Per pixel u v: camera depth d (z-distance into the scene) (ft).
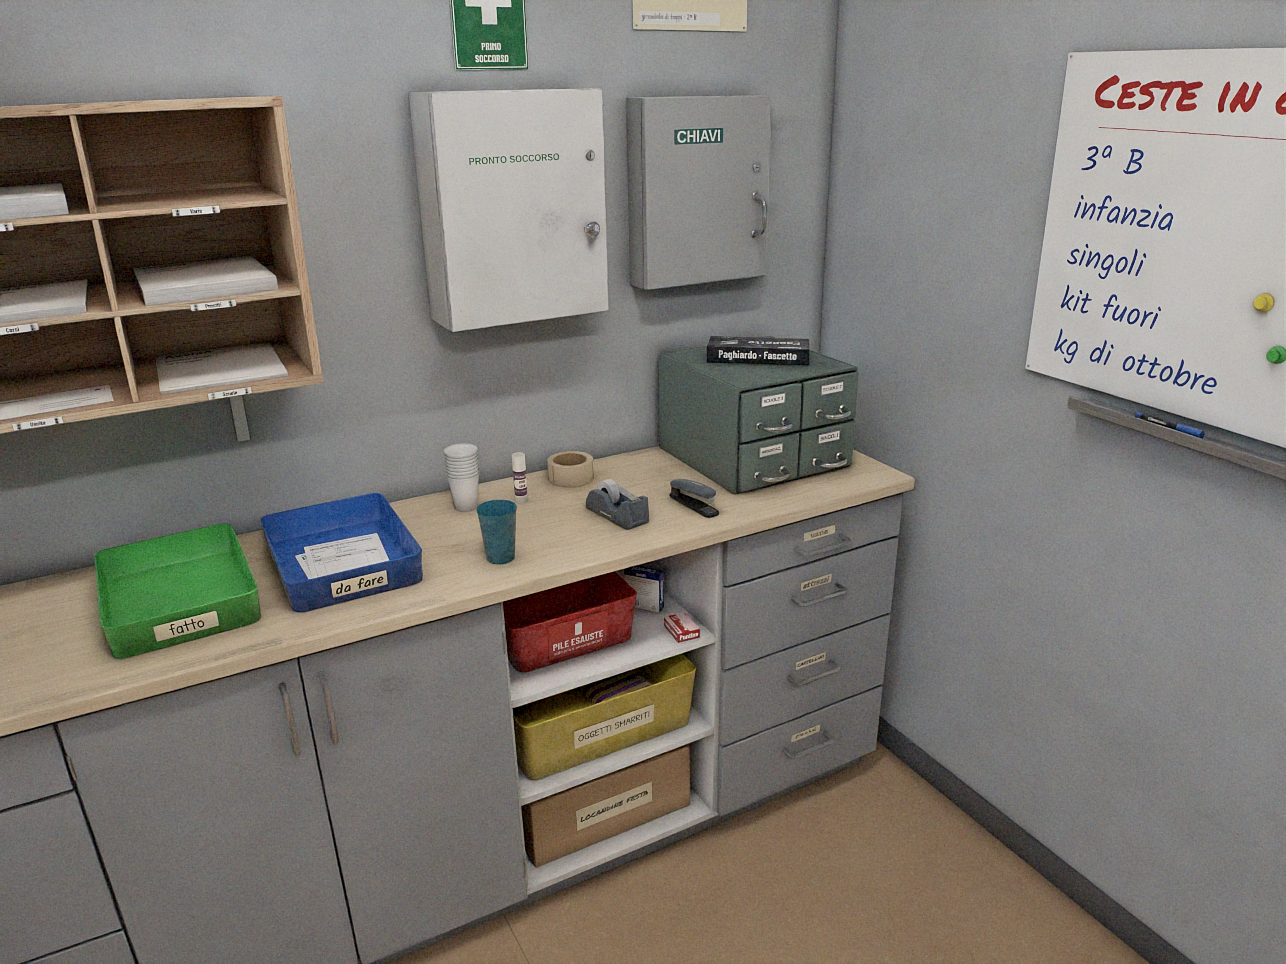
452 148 5.817
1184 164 5.167
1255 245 4.919
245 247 5.856
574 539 6.292
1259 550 5.276
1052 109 5.879
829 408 7.052
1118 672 6.304
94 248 5.449
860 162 7.512
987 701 7.474
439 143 5.768
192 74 5.408
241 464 6.321
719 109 6.862
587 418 7.535
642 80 6.787
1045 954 6.595
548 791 6.621
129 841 5.126
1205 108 4.997
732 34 7.008
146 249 5.587
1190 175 5.151
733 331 7.946
